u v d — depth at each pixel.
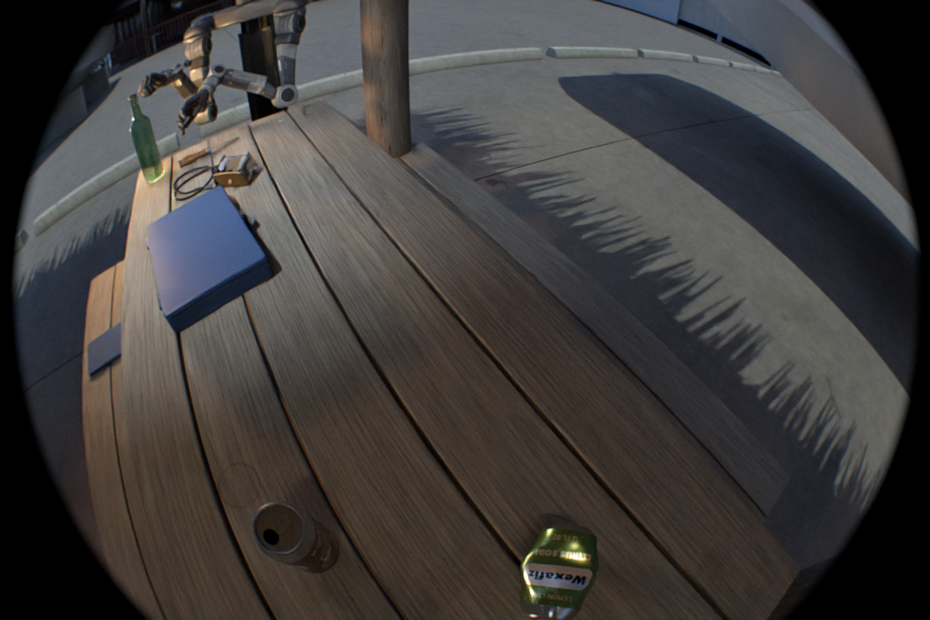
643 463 0.488
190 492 0.416
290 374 0.565
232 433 0.489
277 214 0.827
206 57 1.189
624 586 0.372
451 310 0.675
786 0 1.392
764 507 0.670
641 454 0.497
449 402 0.550
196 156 1.019
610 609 0.352
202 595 0.318
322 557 0.341
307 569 0.339
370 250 0.752
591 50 4.768
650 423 0.529
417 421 0.530
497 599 0.370
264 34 1.314
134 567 0.496
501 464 0.491
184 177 0.966
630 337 1.018
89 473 0.616
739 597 0.329
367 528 0.424
